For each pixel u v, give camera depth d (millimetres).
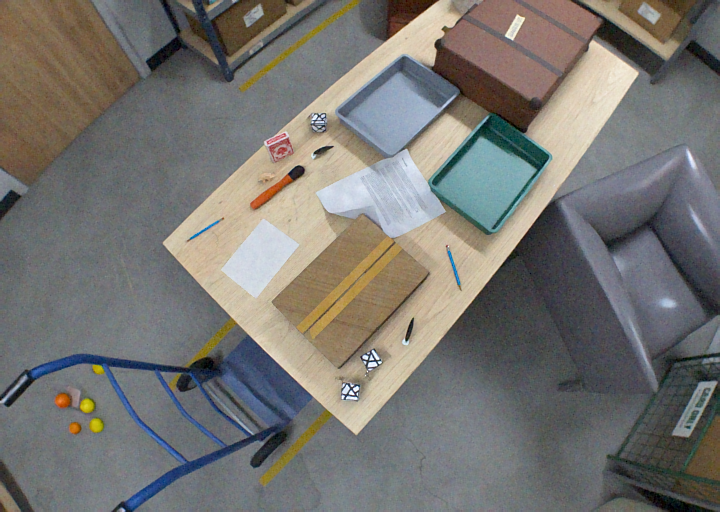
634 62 2380
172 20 2210
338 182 1143
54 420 1710
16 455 1640
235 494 1629
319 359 995
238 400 1765
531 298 1899
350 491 1638
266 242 1090
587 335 1339
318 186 1141
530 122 1172
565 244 1293
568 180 2094
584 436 1686
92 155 2184
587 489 1606
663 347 1375
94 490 1608
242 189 1141
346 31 2433
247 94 2286
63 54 1804
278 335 1014
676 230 1383
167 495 1618
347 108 1188
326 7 2509
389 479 1653
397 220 1106
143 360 1817
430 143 1181
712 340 1756
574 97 1239
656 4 1991
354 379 979
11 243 2014
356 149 1177
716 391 1716
